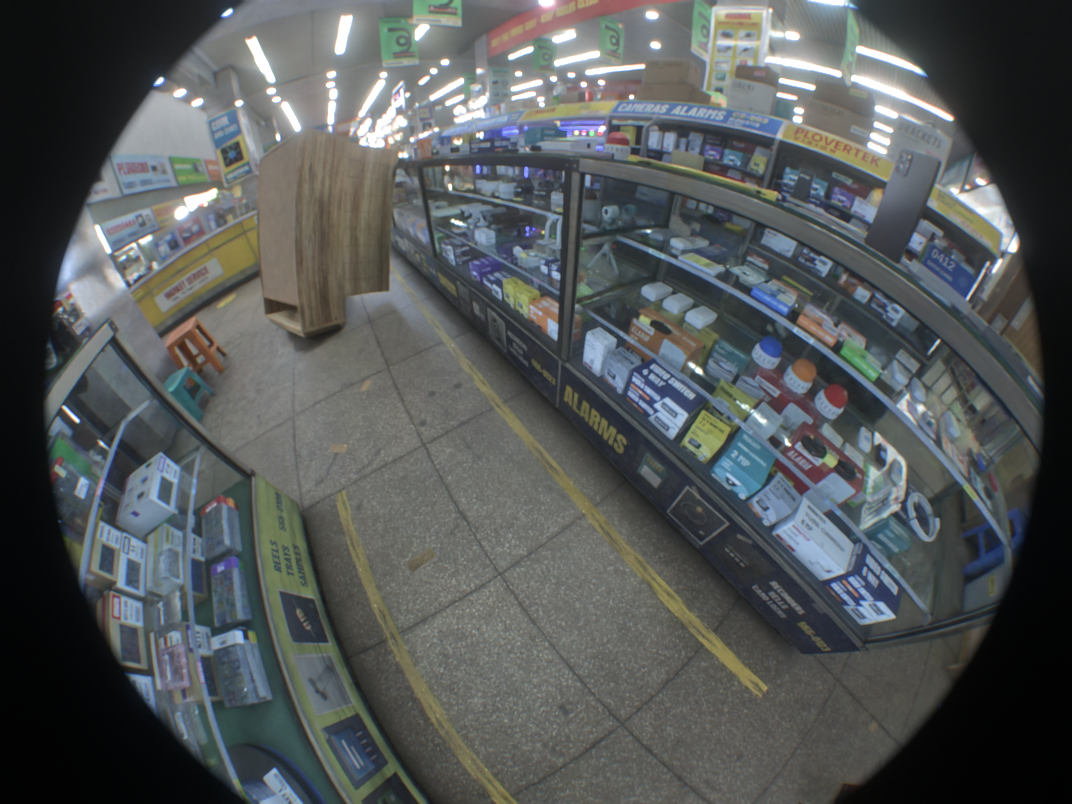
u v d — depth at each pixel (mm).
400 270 2331
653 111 1327
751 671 534
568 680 588
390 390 1319
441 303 1871
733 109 998
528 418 1217
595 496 986
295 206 1062
